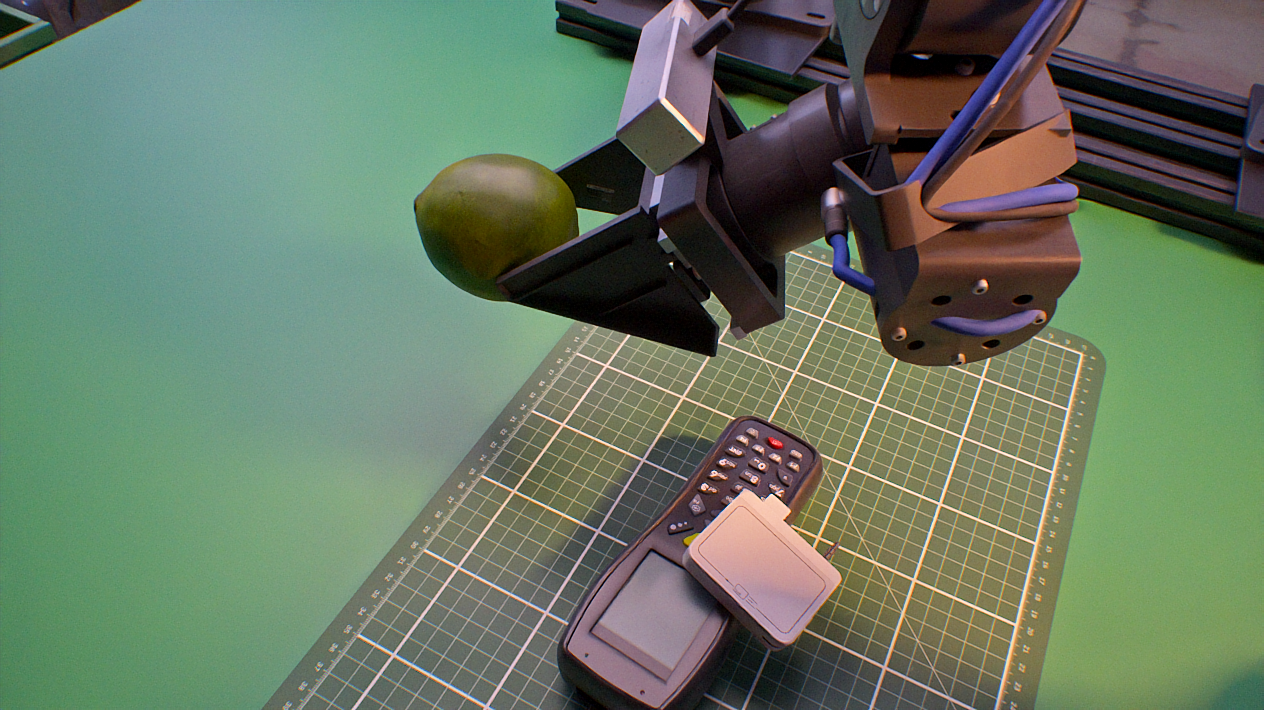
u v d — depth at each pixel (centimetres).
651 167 34.2
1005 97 26.6
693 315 40.3
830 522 46.2
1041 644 42.1
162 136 67.0
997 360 54.4
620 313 40.7
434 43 77.6
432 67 75.0
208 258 58.2
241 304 55.5
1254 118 66.7
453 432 49.5
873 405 51.6
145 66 73.4
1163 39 270.5
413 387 51.6
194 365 52.0
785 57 71.2
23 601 41.9
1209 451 50.6
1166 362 55.2
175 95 70.7
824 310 56.7
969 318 31.3
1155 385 53.9
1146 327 57.2
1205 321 57.8
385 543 44.7
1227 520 47.6
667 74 33.5
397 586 42.8
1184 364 55.1
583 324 55.1
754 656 41.2
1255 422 52.2
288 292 56.4
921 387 52.6
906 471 48.5
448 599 42.5
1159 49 266.2
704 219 35.0
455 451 48.6
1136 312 58.1
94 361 52.0
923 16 27.7
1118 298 59.0
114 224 60.1
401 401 50.8
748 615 37.8
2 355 52.0
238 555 44.0
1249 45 270.0
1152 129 67.3
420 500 46.5
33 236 59.0
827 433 50.1
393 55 76.0
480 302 56.4
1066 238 29.5
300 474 47.3
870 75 30.6
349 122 69.1
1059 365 54.3
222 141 66.9
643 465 48.1
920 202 28.0
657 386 51.9
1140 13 281.4
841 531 45.8
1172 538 46.7
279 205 62.1
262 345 53.3
